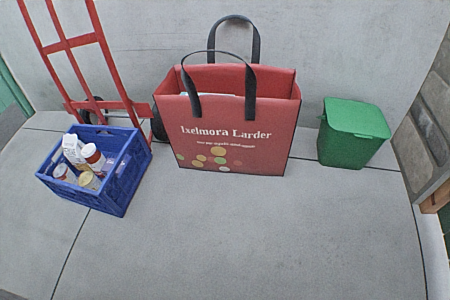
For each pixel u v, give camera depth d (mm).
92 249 612
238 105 552
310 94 826
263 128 596
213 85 745
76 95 1059
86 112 868
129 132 749
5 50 800
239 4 600
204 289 545
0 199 725
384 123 643
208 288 547
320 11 563
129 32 726
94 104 703
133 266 584
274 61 747
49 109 1211
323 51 671
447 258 504
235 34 691
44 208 709
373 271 537
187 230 669
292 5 570
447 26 430
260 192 756
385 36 557
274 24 635
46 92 1073
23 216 674
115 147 851
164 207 726
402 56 587
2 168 872
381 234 614
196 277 569
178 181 797
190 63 816
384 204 687
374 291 495
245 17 624
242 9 613
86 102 706
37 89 1061
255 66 657
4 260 525
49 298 473
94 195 562
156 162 862
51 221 671
